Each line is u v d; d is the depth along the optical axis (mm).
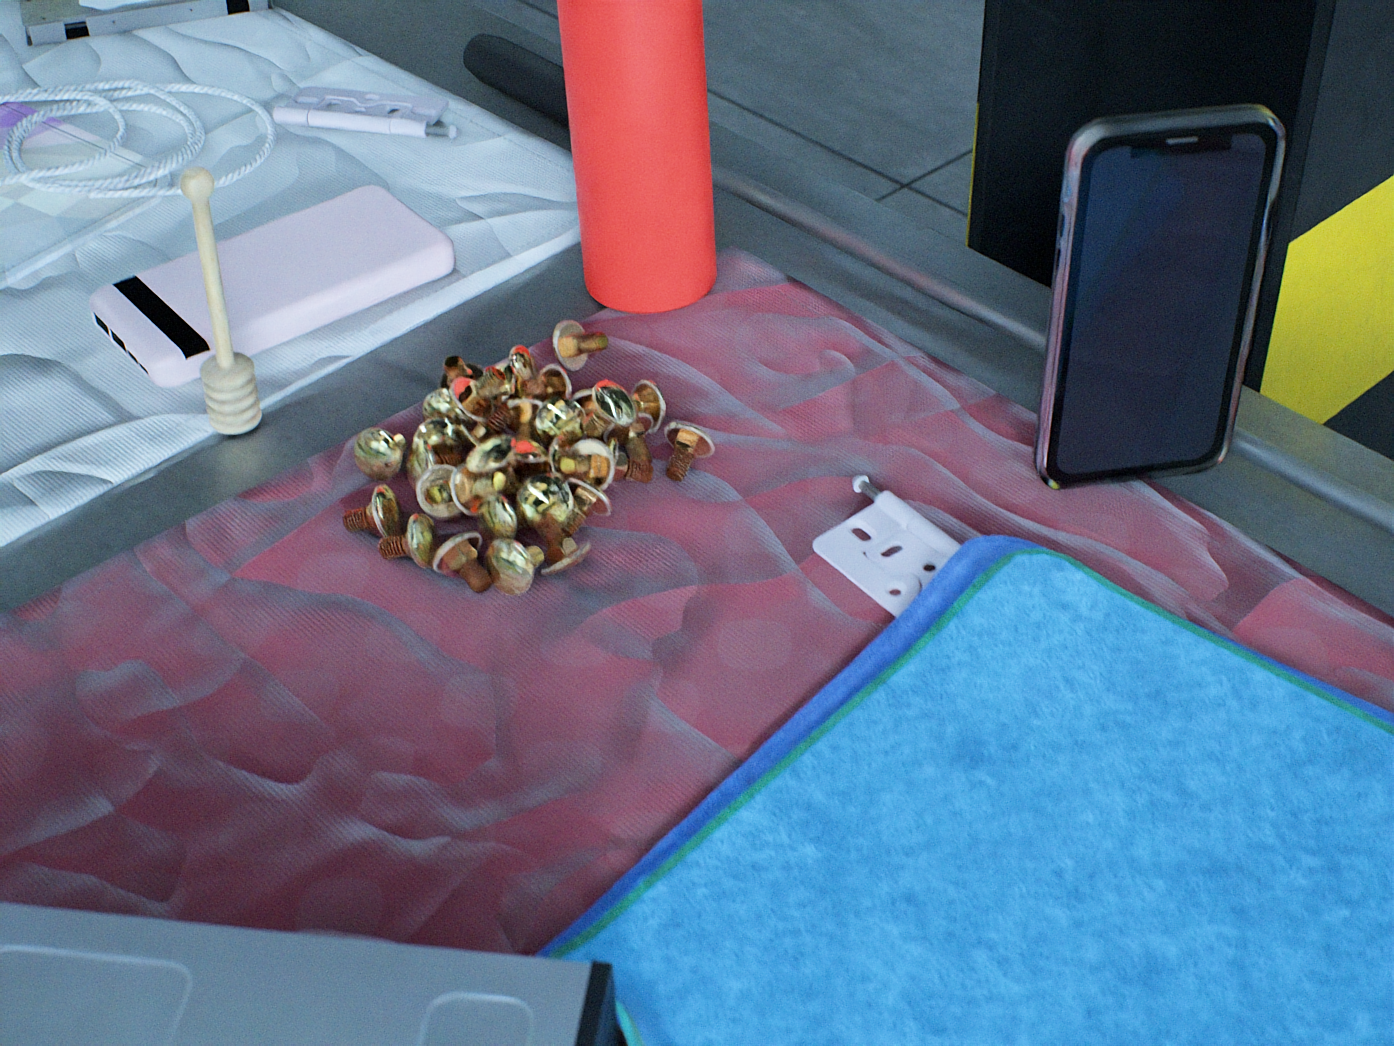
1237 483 738
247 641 677
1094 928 573
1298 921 573
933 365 794
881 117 2739
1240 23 1057
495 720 647
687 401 779
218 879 597
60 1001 511
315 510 729
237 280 820
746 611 686
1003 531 716
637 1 741
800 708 649
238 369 754
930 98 2779
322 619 685
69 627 682
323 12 1054
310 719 648
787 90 2802
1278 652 665
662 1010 552
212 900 591
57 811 618
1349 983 556
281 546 714
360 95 972
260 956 521
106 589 697
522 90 953
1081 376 701
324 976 516
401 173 918
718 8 3007
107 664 668
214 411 762
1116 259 673
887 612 684
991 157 1107
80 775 630
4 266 857
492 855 603
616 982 557
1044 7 1076
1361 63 942
